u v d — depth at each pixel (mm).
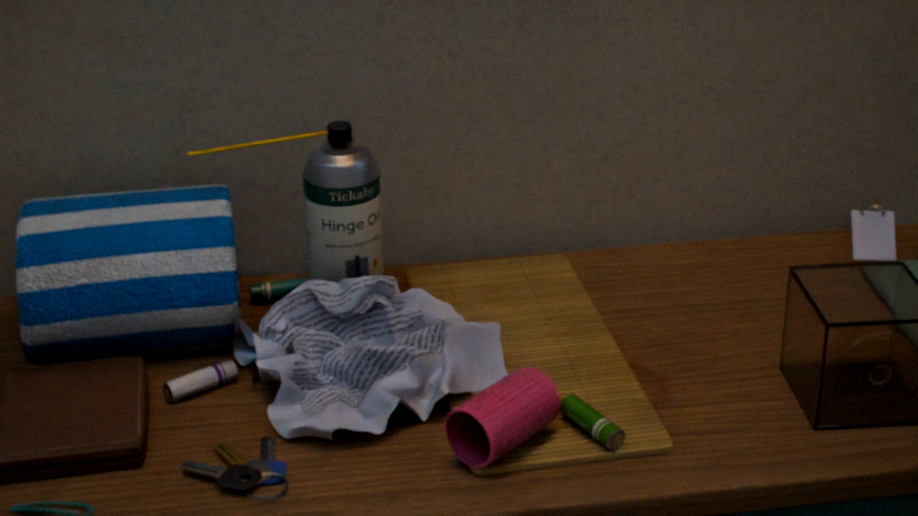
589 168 1115
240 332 967
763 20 1085
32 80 1013
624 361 956
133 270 933
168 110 1038
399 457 864
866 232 1110
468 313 1019
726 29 1084
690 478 842
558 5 1053
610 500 826
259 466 849
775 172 1143
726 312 1027
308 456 866
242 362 959
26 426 866
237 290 949
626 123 1103
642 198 1134
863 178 1159
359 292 956
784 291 1056
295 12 1023
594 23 1064
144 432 865
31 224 941
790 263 1097
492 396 844
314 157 970
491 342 940
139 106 1034
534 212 1123
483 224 1120
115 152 1045
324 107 1057
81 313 929
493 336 941
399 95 1063
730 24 1082
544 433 878
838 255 1109
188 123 1045
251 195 1078
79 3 995
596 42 1071
